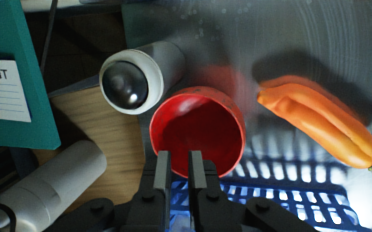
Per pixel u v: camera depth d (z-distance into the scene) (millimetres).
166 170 125
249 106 380
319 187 393
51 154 630
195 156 138
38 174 462
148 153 463
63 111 570
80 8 750
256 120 384
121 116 531
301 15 320
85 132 574
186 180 450
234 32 349
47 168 479
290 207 358
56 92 712
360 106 338
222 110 371
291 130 375
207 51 369
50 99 569
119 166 581
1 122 345
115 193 615
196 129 397
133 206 99
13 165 1718
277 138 385
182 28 367
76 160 518
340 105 344
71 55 1456
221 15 347
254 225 96
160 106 327
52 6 379
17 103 318
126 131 541
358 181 373
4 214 373
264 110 375
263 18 333
